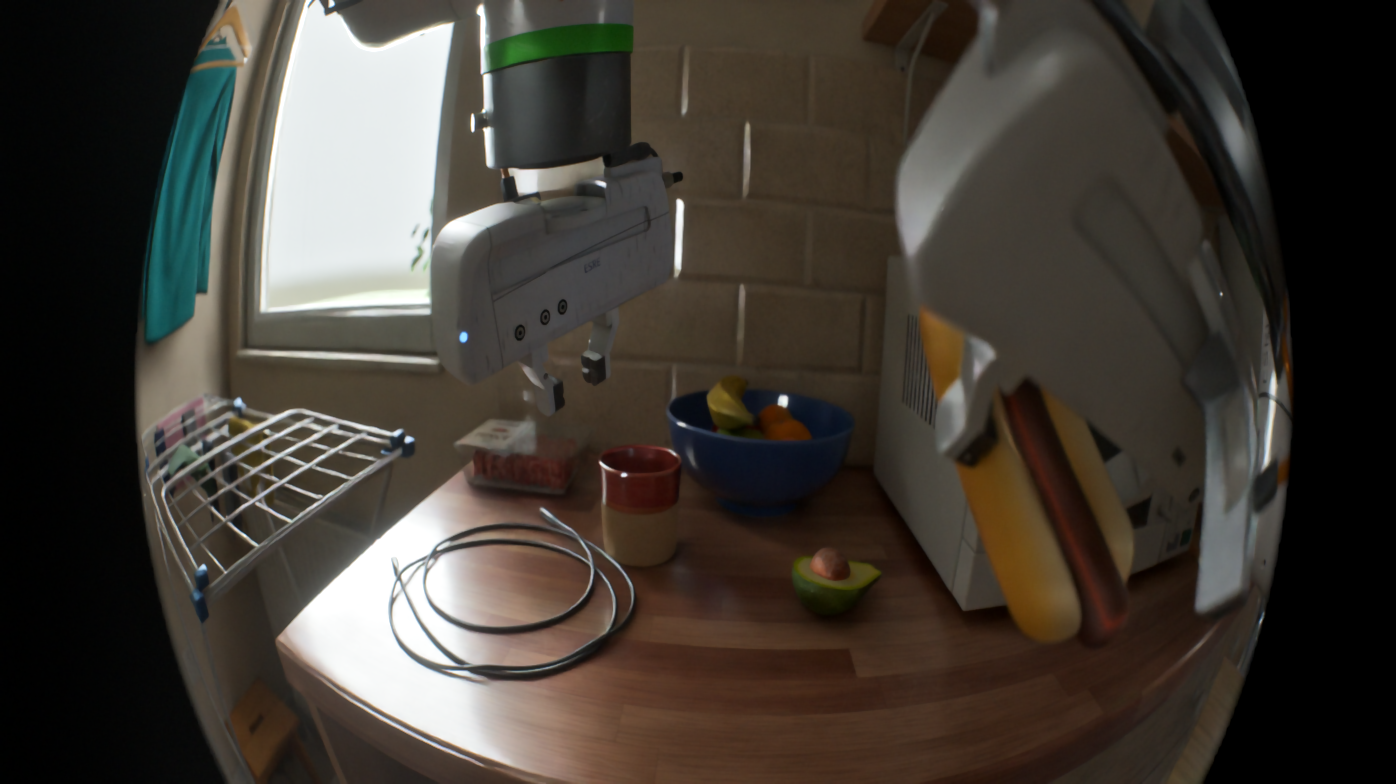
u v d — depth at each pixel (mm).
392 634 350
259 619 922
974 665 368
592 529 595
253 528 835
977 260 104
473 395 847
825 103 758
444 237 278
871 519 654
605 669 374
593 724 317
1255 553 129
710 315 810
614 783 271
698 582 507
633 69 759
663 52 754
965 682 350
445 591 431
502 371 831
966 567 423
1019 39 80
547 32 249
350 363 827
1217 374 71
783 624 445
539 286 317
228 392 864
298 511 816
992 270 104
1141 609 367
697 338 816
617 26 273
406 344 879
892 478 668
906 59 742
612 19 268
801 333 810
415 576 441
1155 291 92
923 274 111
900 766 281
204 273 636
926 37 629
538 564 508
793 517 658
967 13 557
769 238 792
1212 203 641
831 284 799
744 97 761
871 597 483
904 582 507
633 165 379
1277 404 109
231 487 385
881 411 736
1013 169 87
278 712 760
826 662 394
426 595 411
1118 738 258
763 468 581
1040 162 84
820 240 789
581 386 831
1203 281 74
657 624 437
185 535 539
